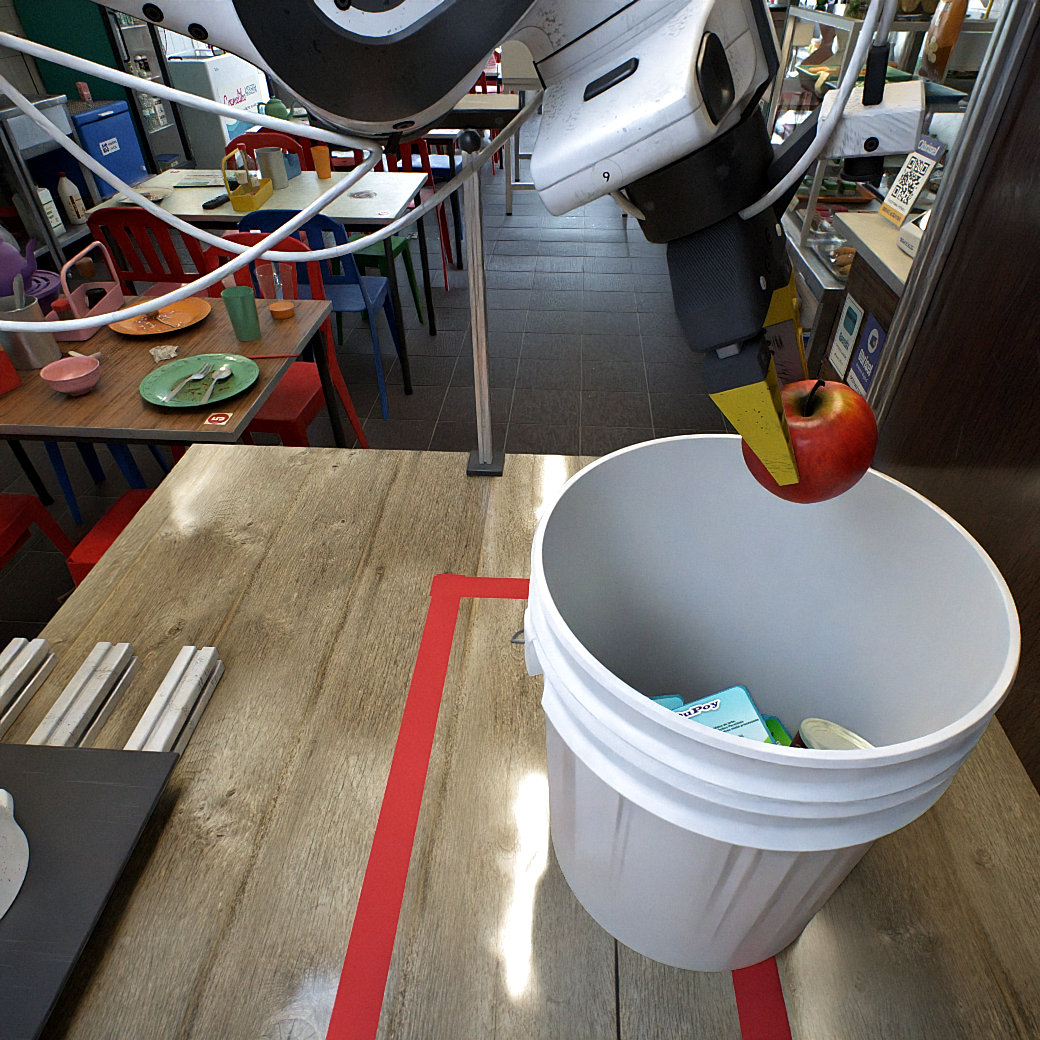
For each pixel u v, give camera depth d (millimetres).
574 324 3614
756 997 563
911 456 980
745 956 555
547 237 4747
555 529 507
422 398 3008
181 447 2127
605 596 637
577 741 443
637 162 227
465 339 3474
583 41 247
